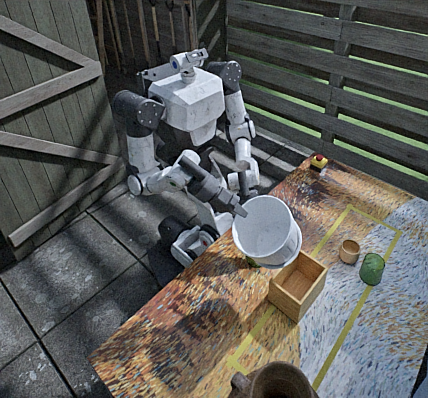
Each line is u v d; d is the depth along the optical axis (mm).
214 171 1544
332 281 1257
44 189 2103
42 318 1807
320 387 971
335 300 1194
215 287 1229
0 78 1711
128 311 1846
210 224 1521
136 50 4253
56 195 2194
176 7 3441
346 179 1753
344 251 1286
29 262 2096
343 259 1304
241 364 1018
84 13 2043
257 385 694
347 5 2344
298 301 1068
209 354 1040
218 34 3084
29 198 2026
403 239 1429
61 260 2112
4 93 1747
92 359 1023
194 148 1340
